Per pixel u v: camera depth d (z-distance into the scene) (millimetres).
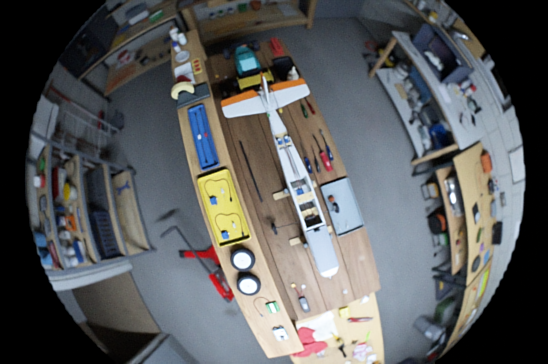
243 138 1100
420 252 1859
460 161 1229
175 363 1299
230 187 760
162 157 2010
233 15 2059
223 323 1764
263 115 1118
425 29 1033
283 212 1046
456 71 972
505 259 718
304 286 986
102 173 1440
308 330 1050
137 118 2081
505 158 898
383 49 2009
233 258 696
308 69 2151
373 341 1039
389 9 1582
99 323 1628
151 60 1987
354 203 1048
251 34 2241
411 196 1949
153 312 1757
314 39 2228
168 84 2139
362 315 1082
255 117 1116
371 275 994
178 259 1865
